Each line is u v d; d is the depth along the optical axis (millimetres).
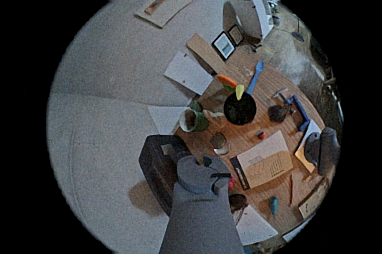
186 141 444
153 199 345
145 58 610
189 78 996
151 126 775
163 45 608
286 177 175
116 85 598
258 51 777
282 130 210
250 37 799
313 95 360
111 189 236
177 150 372
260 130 259
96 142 322
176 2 260
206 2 325
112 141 418
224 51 955
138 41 449
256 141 265
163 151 315
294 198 118
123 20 202
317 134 96
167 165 284
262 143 250
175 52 729
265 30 492
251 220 198
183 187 89
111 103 602
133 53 505
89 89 395
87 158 223
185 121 365
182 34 601
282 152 202
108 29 176
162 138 367
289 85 183
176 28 522
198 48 781
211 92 374
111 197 206
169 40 596
